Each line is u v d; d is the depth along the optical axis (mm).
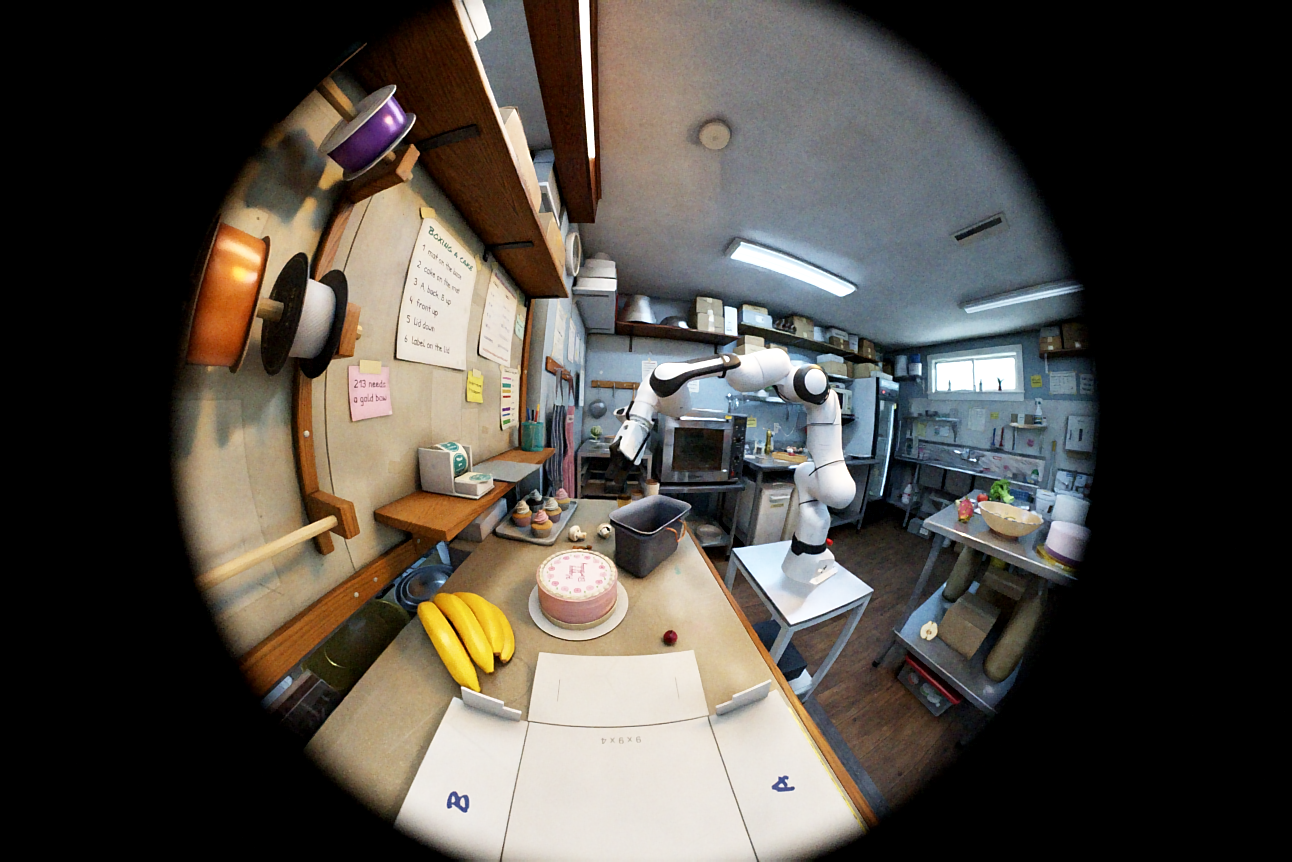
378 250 181
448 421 430
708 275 1703
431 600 293
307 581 92
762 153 568
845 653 681
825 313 1914
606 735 144
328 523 110
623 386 2238
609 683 211
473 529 605
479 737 102
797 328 2082
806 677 521
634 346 2238
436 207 257
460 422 477
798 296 1740
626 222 1160
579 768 99
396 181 112
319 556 118
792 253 1198
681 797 69
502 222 384
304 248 77
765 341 2363
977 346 1055
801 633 916
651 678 221
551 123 418
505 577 420
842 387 2155
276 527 73
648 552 470
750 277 1622
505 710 137
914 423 2016
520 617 322
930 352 1715
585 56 215
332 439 162
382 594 804
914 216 496
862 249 911
